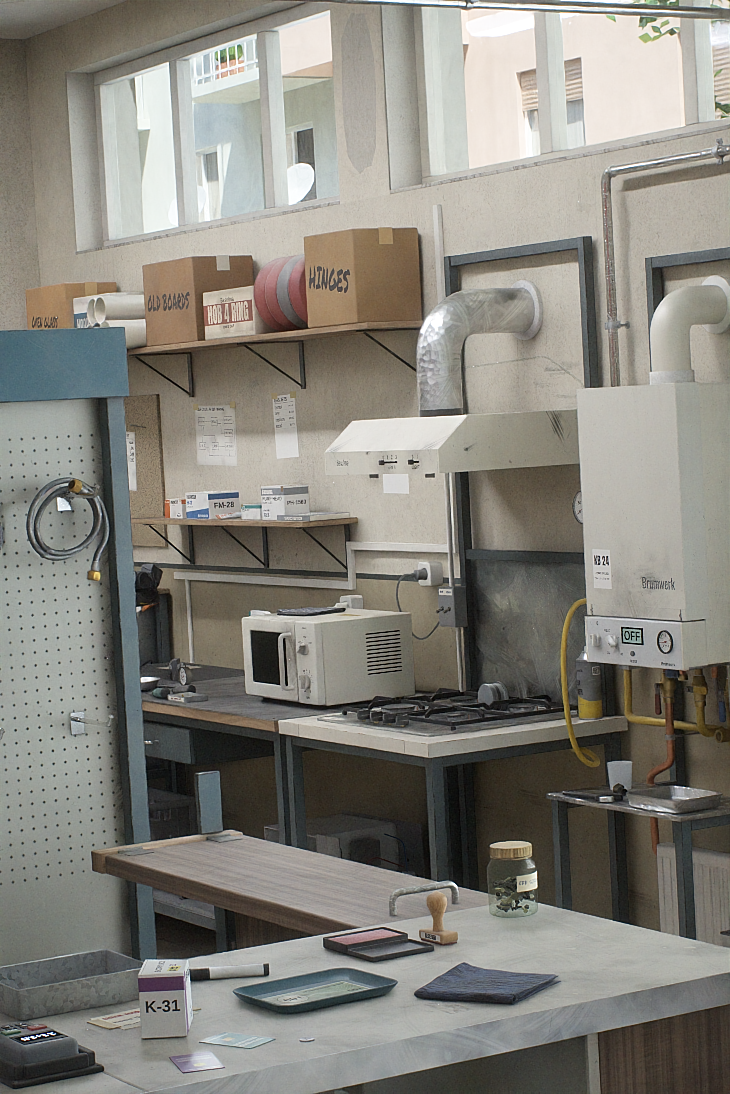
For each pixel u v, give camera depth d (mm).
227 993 3553
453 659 7702
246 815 8923
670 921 6618
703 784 6708
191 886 4472
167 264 8574
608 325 6802
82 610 5080
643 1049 3473
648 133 6895
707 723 6675
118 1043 3300
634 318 6812
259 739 7938
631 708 6858
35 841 5035
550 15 7266
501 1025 3315
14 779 5010
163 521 8838
